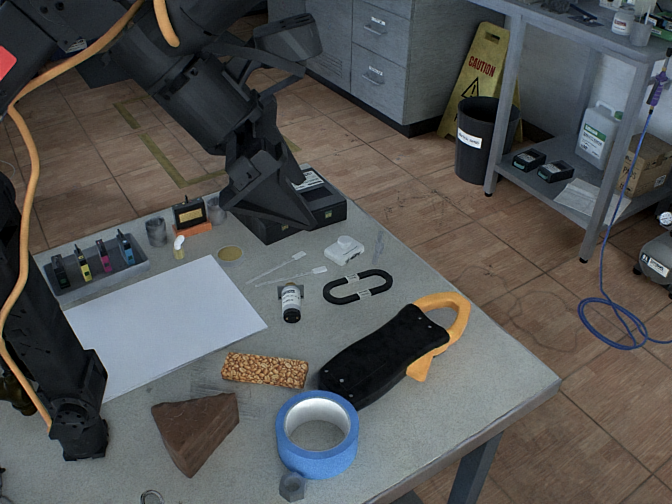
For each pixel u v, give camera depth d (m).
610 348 1.943
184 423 0.690
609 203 2.105
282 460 0.723
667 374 1.852
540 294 2.148
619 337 1.982
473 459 0.972
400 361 0.805
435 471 0.746
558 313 2.072
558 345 1.955
